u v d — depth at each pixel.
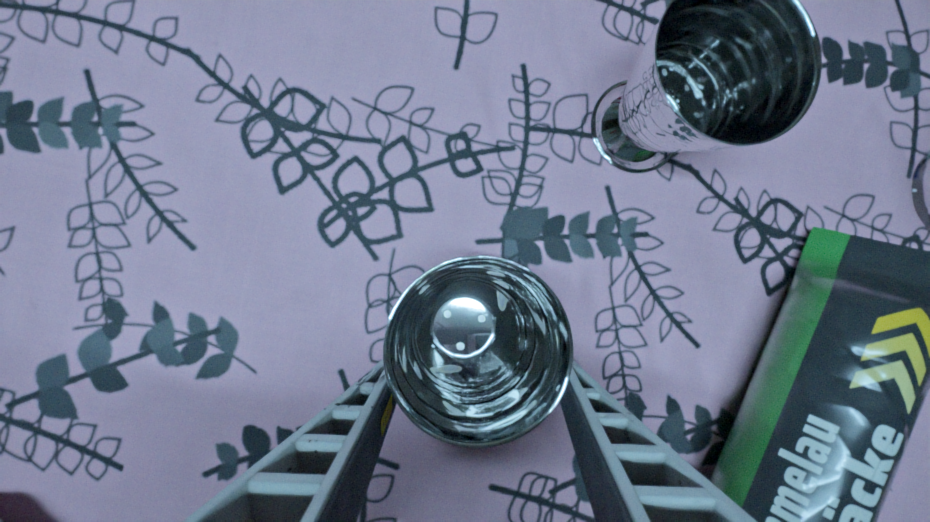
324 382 0.184
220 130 0.182
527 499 0.191
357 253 0.186
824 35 0.209
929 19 0.214
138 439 0.177
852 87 0.209
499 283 0.154
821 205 0.207
